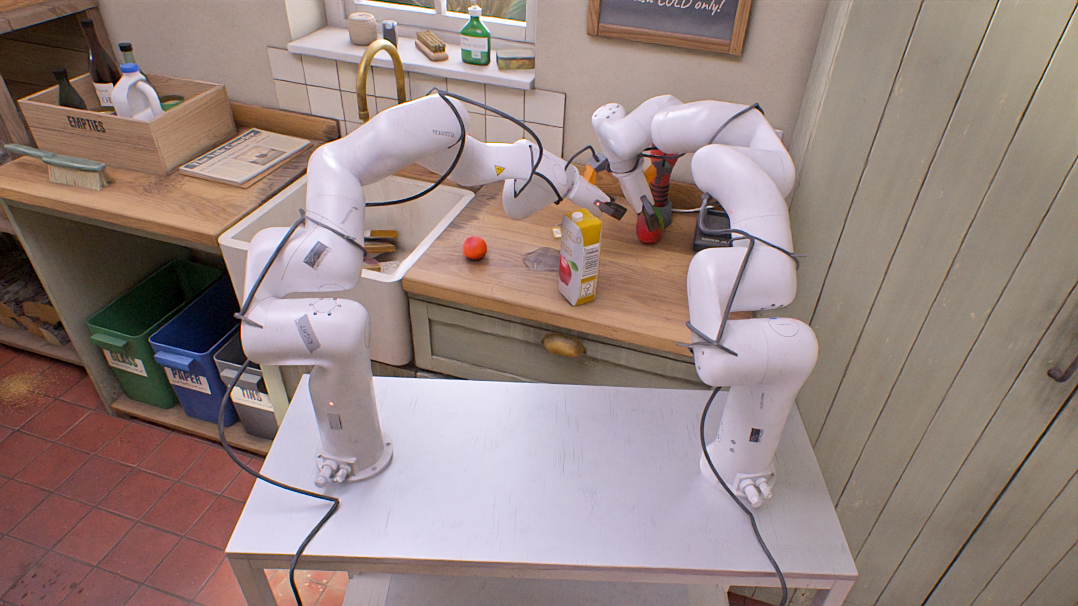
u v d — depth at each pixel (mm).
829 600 1074
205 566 1930
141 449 2244
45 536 1981
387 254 2004
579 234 1341
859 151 1102
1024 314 1178
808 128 1197
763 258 983
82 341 2161
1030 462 1350
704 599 1682
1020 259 1129
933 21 968
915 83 1021
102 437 2274
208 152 1938
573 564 1020
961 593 1621
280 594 1873
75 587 1866
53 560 1923
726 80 1603
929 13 964
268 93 2009
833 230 1192
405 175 1897
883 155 1095
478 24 1740
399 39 1936
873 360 1321
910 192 1116
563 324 1449
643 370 1495
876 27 993
